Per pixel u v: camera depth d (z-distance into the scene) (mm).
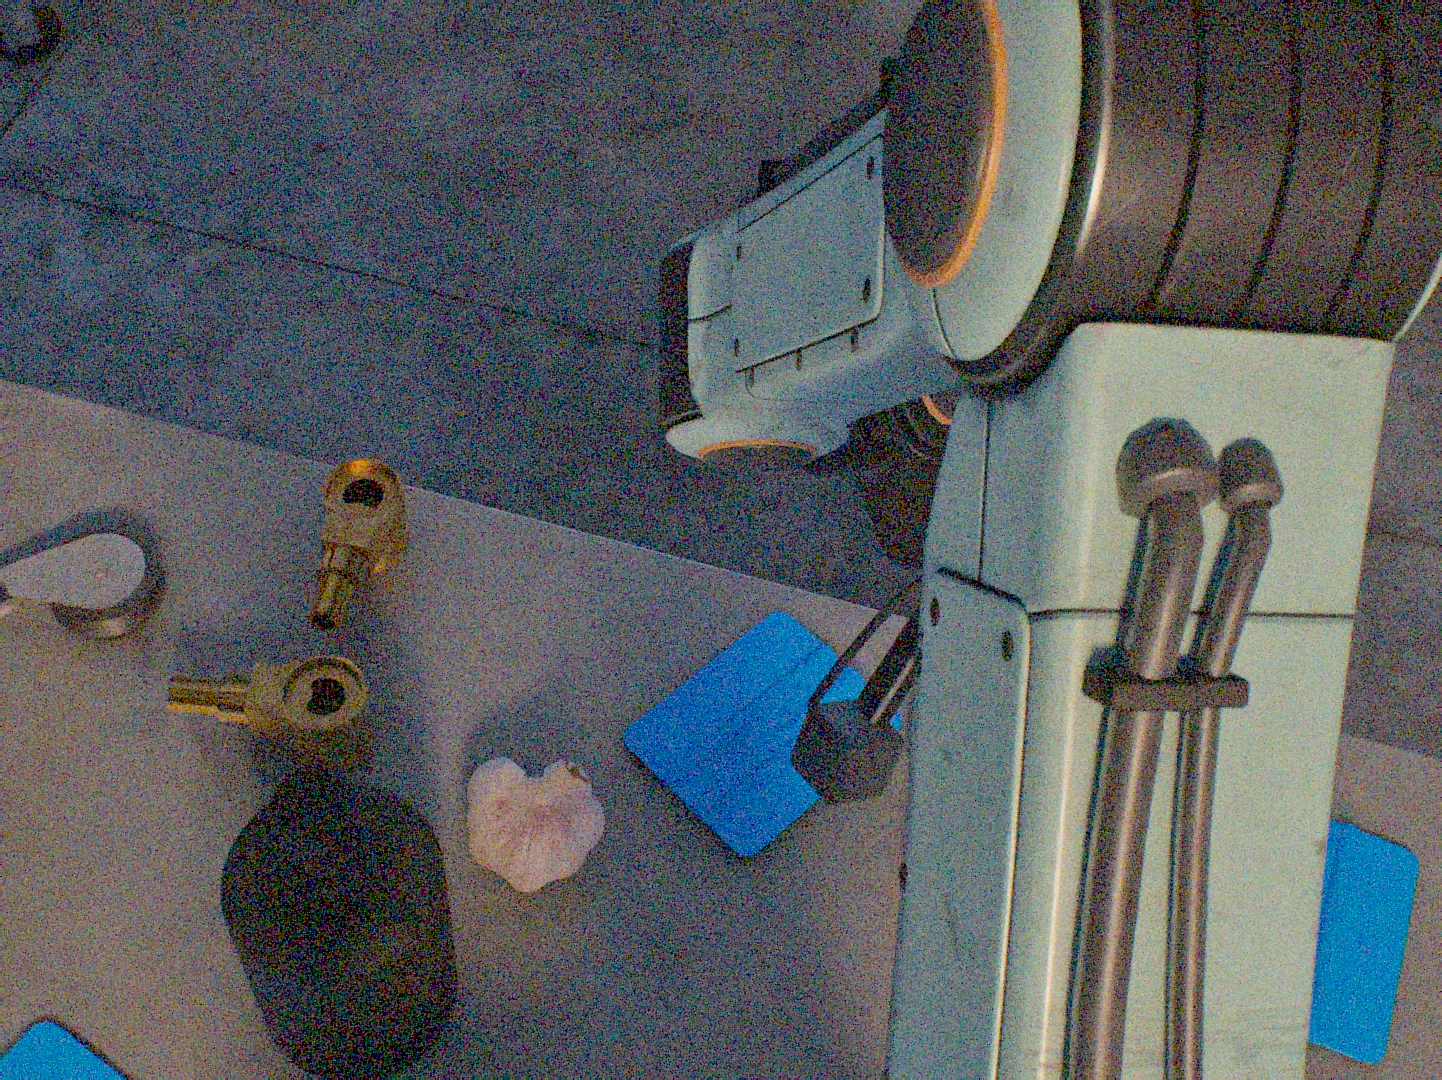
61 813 722
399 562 805
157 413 1899
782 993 698
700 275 429
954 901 250
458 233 2085
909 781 272
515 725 760
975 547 247
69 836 717
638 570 811
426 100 2215
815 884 726
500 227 2095
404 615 788
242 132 2159
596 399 1952
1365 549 1902
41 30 2174
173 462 829
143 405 1904
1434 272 222
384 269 2043
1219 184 210
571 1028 684
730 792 742
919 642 269
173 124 2159
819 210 337
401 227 2084
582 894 717
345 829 549
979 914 240
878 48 2333
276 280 2022
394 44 2272
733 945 708
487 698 767
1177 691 215
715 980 699
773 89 2271
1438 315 2115
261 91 2204
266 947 578
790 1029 690
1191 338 218
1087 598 221
